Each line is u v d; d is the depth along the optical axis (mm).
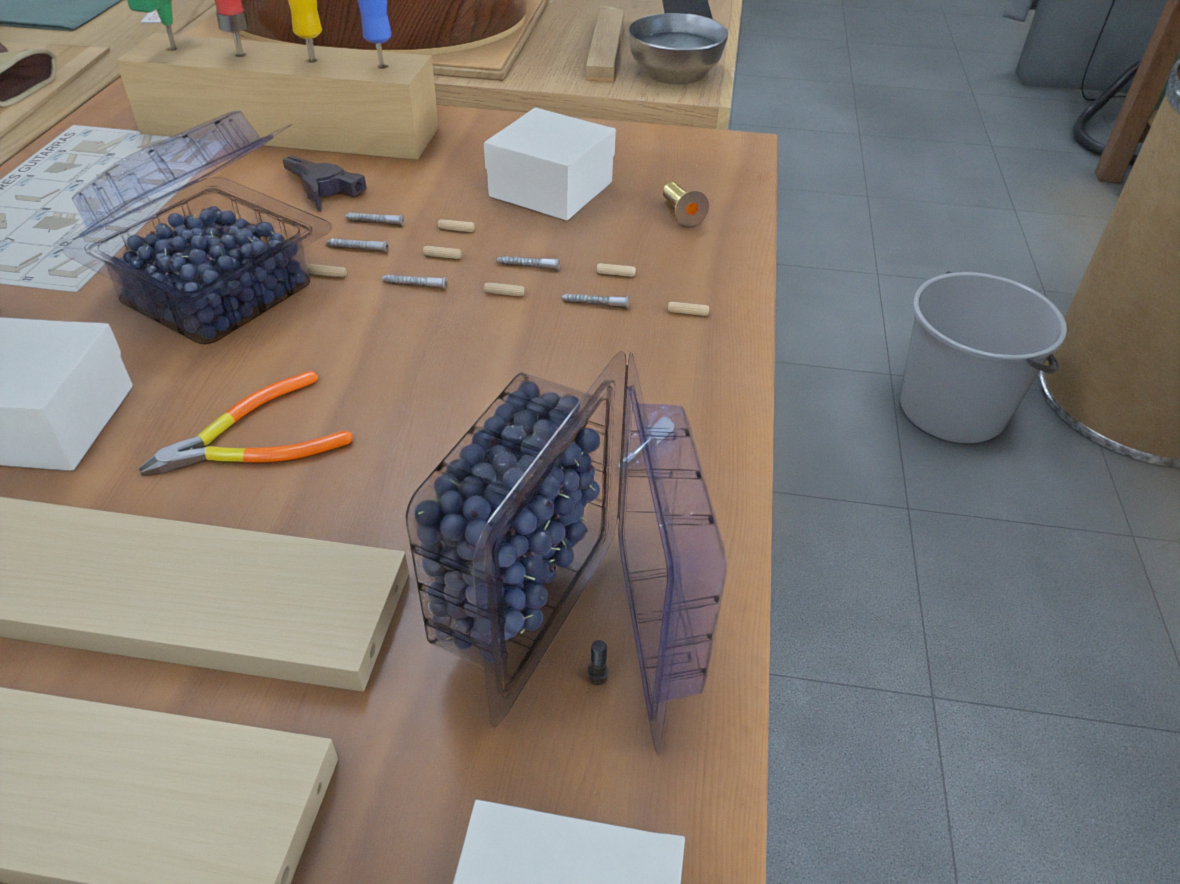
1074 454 1822
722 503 545
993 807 1291
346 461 564
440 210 788
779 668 1449
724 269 729
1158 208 1586
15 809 384
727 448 579
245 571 478
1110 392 1780
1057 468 1791
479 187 818
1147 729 1384
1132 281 1667
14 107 907
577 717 441
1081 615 1536
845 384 1966
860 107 3007
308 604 463
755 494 551
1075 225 2478
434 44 1005
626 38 1090
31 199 786
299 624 455
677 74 974
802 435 1845
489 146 770
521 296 696
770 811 1280
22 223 757
